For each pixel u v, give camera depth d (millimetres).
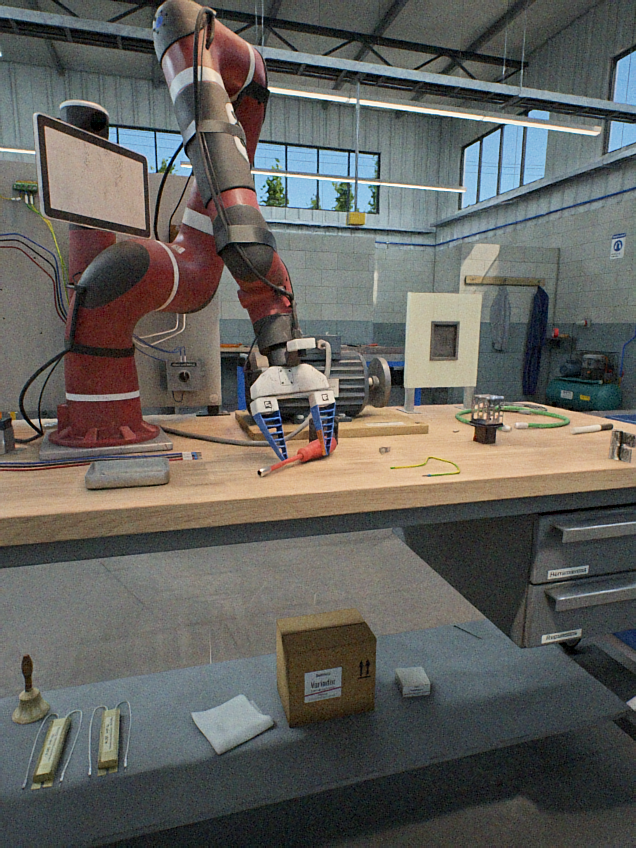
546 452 1043
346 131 9632
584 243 6838
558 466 939
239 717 1309
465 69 7489
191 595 2280
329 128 9540
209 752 1207
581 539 938
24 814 1050
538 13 6677
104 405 1009
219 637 1976
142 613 2135
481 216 8982
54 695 1386
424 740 1248
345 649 1286
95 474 845
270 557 2660
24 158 8330
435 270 10558
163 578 2429
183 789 1110
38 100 8243
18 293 1228
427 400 8355
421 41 7361
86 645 1919
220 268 1134
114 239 1013
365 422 1229
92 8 6668
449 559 1258
